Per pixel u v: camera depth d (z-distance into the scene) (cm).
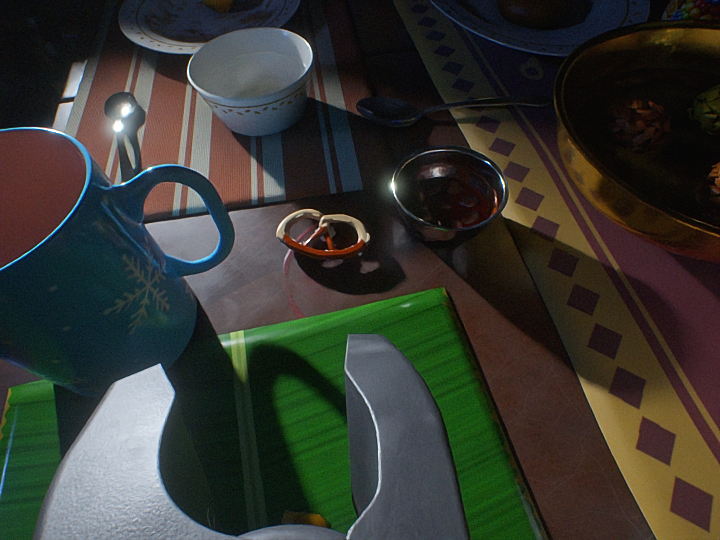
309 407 24.0
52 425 23.9
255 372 25.2
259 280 28.8
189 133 36.9
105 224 18.0
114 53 44.1
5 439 23.6
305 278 28.8
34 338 17.8
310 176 33.7
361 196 32.6
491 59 41.5
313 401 24.2
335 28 45.4
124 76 41.8
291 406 24.1
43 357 19.1
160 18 46.1
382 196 32.5
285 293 28.2
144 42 41.7
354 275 28.8
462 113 37.3
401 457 9.3
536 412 23.7
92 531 8.0
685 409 23.4
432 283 28.3
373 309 27.2
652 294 27.2
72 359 20.0
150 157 35.4
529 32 42.9
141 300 21.1
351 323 26.7
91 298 18.3
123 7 45.4
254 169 34.3
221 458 22.7
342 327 26.6
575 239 29.7
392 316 26.9
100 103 39.6
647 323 26.1
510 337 26.1
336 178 33.4
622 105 29.5
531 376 24.8
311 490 21.8
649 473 21.7
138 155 35.6
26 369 20.6
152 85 40.9
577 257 28.9
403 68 41.4
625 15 40.4
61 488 9.0
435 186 30.6
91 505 8.5
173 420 11.2
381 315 27.0
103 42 45.3
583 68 31.2
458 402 23.9
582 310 26.8
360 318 26.9
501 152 34.5
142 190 20.0
